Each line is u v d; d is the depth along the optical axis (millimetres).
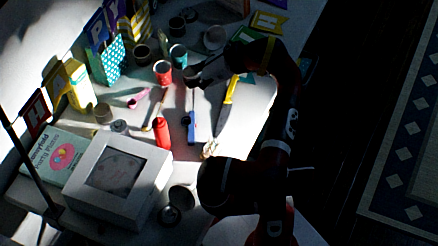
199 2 2977
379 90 3584
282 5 2942
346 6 3941
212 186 1874
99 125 2619
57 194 2450
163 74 2643
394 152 3356
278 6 2946
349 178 3286
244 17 2905
